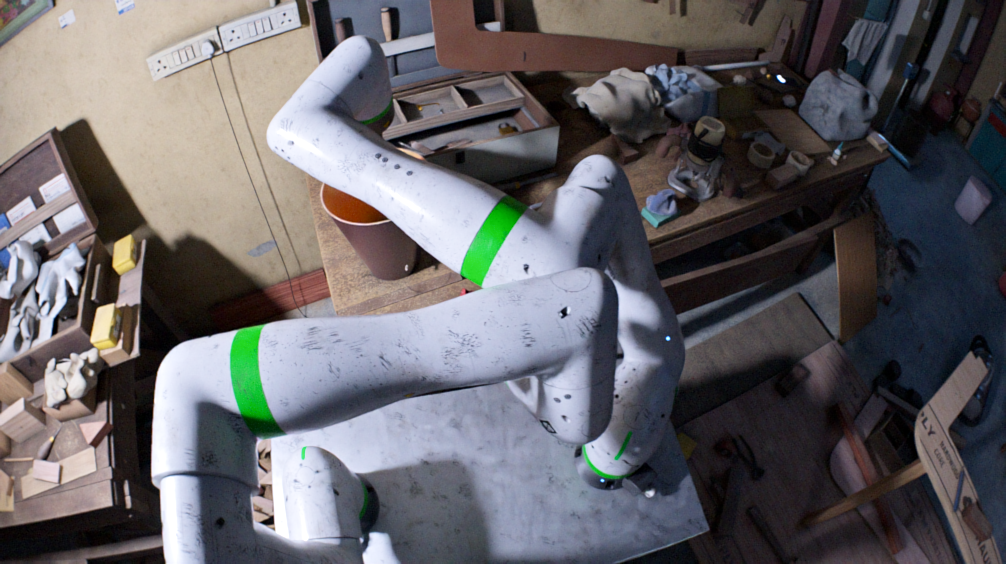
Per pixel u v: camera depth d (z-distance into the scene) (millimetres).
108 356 957
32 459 752
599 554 894
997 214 3048
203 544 319
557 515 947
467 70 1531
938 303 2299
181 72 1145
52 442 803
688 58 1979
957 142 3825
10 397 804
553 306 483
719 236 1527
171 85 1155
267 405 419
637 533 922
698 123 1293
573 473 1007
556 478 999
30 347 913
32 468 741
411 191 607
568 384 520
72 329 886
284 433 446
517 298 486
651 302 835
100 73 964
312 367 431
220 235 1683
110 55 948
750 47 2080
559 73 1849
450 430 1058
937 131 3730
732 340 2060
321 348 440
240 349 428
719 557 1460
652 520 939
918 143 3064
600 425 571
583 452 973
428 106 1499
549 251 590
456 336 468
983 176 3461
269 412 421
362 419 1060
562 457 1029
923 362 2032
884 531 1420
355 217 1169
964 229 2806
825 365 1960
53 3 676
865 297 2136
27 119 862
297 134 616
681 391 1904
